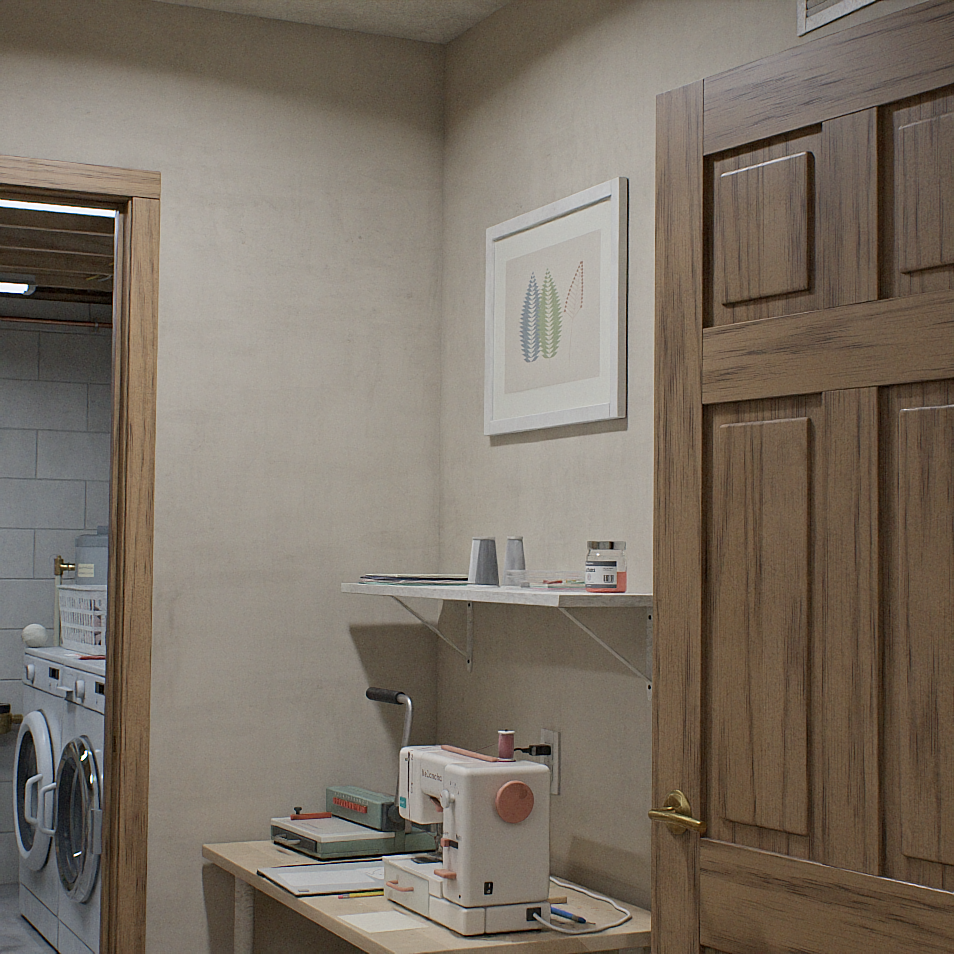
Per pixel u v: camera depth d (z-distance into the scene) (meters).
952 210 2.100
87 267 6.561
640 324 2.932
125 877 3.349
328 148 3.606
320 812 3.451
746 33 2.665
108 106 3.410
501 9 3.475
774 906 2.313
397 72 3.680
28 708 6.204
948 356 2.093
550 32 3.274
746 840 2.379
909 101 2.176
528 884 2.634
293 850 3.352
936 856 2.084
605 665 3.005
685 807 2.465
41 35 3.360
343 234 3.612
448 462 3.644
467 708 3.519
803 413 2.316
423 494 3.666
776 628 2.333
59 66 3.372
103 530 6.712
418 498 3.661
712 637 2.455
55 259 6.510
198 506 3.455
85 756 5.212
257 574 3.502
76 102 3.384
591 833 3.032
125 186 3.404
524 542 3.306
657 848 2.523
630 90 2.988
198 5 3.485
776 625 2.333
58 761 5.700
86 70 3.395
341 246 3.609
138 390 3.399
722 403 2.455
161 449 3.428
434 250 3.700
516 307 3.347
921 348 2.130
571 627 3.123
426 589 3.126
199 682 3.441
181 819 3.415
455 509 3.604
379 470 3.625
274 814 3.497
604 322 3.026
